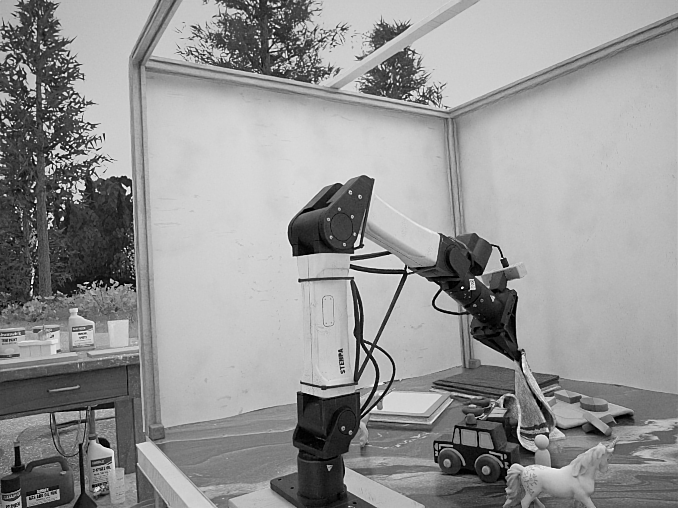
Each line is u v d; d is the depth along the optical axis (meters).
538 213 1.453
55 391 1.817
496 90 1.510
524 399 0.934
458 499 0.694
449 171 1.683
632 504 0.639
